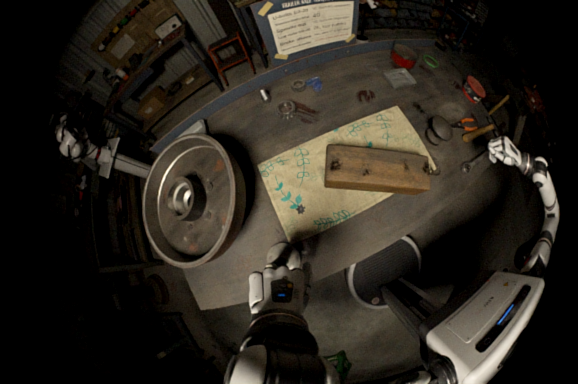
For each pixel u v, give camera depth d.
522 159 0.138
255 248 0.468
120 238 1.354
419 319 0.435
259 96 0.556
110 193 1.493
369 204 0.436
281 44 0.413
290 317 0.132
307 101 0.521
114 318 0.717
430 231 1.115
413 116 0.455
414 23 1.386
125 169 1.073
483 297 0.159
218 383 0.972
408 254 0.902
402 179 0.347
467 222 1.038
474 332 0.103
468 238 1.007
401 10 1.199
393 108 0.469
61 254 0.426
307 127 0.505
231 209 0.327
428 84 0.463
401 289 0.856
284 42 0.409
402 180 0.347
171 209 0.370
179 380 0.818
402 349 0.923
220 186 0.402
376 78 0.500
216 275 0.472
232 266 0.469
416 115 0.454
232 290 0.456
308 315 1.167
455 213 1.085
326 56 0.510
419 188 0.339
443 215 1.111
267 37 0.372
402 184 0.346
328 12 0.324
